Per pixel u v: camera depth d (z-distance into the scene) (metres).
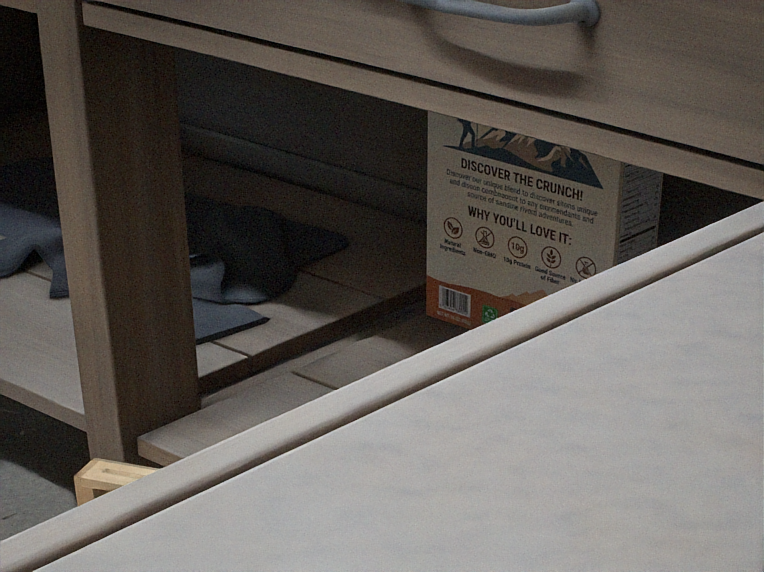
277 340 1.745
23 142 2.222
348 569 0.333
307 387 1.662
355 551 0.339
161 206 1.480
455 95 1.136
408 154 1.983
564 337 0.414
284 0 1.180
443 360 0.404
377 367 1.696
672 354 0.407
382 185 2.032
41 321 1.784
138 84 1.400
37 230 1.953
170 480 0.360
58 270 1.858
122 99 1.396
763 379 0.397
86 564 0.335
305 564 0.335
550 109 1.087
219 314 1.777
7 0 1.374
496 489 0.357
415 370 0.400
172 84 1.425
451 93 1.137
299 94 2.043
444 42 1.112
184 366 1.589
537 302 0.430
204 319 1.768
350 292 1.837
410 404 0.387
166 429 1.596
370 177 2.043
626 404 0.387
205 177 2.112
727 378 0.397
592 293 0.434
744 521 0.347
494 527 0.346
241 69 2.082
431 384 0.398
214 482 0.362
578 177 1.579
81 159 1.408
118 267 1.478
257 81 2.076
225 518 0.348
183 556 0.337
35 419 2.091
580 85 1.062
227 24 1.226
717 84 1.001
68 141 1.407
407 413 0.384
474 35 1.094
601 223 1.590
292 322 1.778
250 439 0.374
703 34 0.989
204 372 1.688
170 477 0.361
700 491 0.357
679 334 0.416
